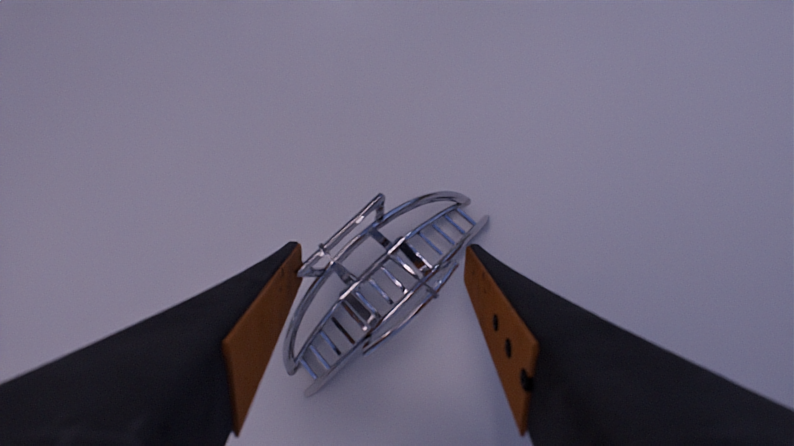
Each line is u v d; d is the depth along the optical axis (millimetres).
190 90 226
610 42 201
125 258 194
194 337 74
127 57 241
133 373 63
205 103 221
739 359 147
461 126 196
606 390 62
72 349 182
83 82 239
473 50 210
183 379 64
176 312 84
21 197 215
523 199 179
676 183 172
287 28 233
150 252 194
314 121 208
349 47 222
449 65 209
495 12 217
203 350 72
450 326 164
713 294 156
